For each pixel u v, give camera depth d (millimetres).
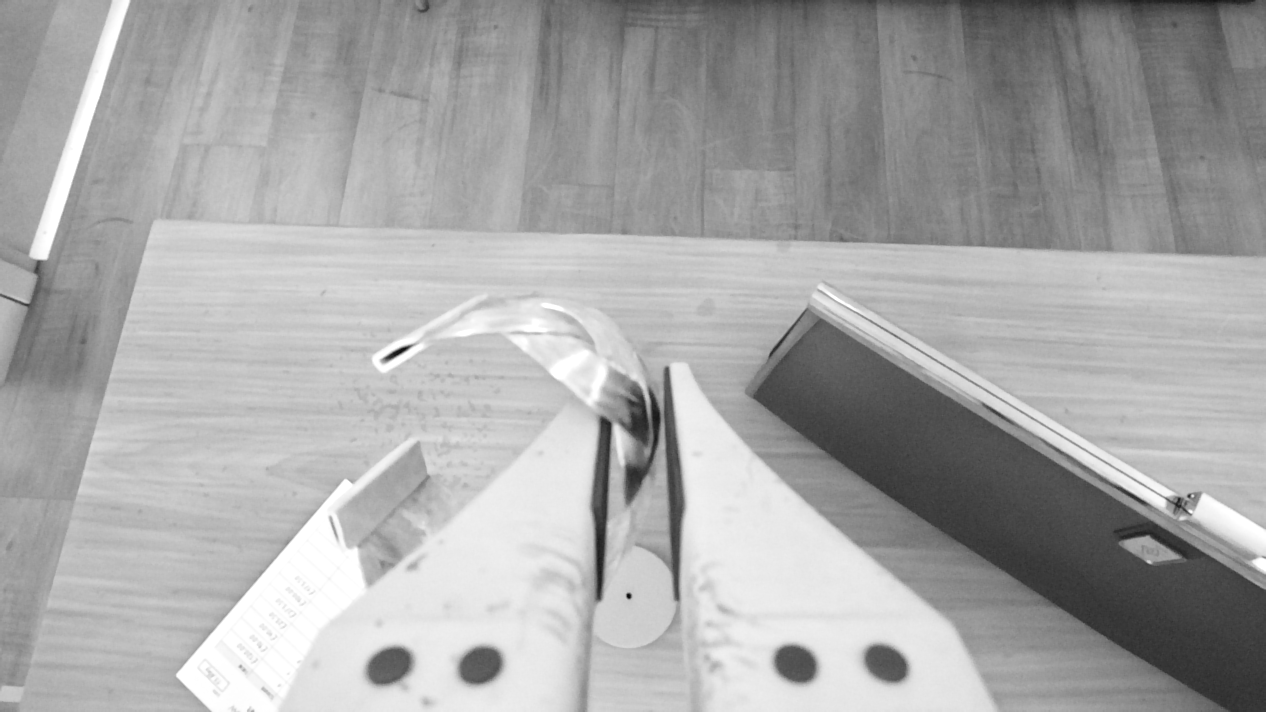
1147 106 1495
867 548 368
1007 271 412
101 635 364
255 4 1624
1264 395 387
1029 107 1500
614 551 138
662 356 401
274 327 412
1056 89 1512
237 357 407
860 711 64
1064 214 1425
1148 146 1467
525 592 77
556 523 88
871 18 1576
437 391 398
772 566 81
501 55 1568
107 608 368
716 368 399
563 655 70
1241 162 1451
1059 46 1543
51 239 1456
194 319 414
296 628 360
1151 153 1462
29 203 1484
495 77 1551
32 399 1358
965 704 64
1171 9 1566
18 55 1596
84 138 1527
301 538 373
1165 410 386
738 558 82
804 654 68
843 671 67
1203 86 1506
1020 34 1555
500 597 76
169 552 375
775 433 387
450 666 68
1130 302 405
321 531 374
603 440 110
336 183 1482
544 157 1490
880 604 75
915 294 409
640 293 413
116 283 1426
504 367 401
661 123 1508
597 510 94
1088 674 349
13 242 1458
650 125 1507
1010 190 1444
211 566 373
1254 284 406
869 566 81
